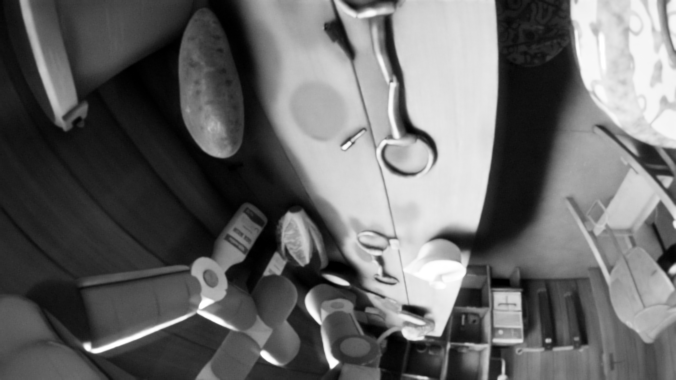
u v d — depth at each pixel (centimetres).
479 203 28.4
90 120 21.8
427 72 18.6
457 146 23.5
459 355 158.3
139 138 30.4
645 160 45.1
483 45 14.7
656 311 27.1
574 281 155.2
